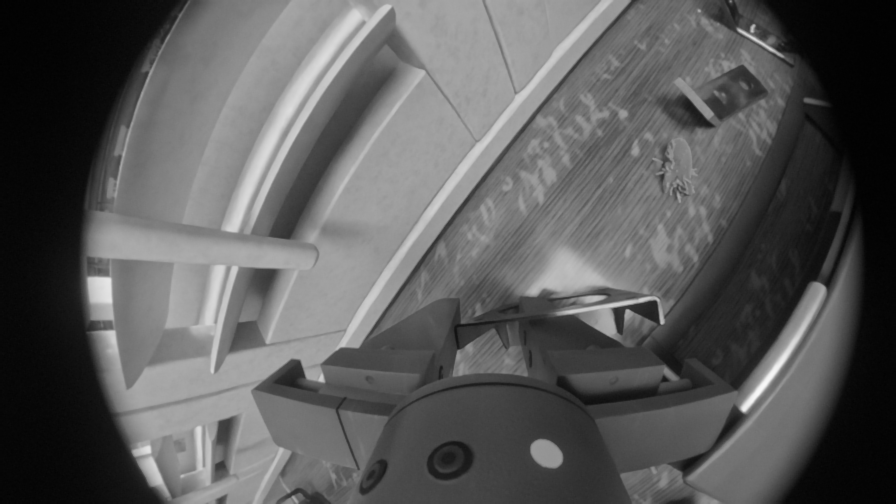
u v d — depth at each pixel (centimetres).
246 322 14.6
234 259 6.7
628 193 18.3
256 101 11.1
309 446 6.0
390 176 14.3
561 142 20.5
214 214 13.0
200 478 16.6
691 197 16.3
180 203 7.3
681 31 16.0
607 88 19.1
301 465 32.2
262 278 15.9
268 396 5.7
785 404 5.5
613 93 18.9
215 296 13.4
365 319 22.5
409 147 13.8
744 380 6.8
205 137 7.0
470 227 23.2
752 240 14.1
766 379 5.9
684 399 5.0
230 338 11.1
